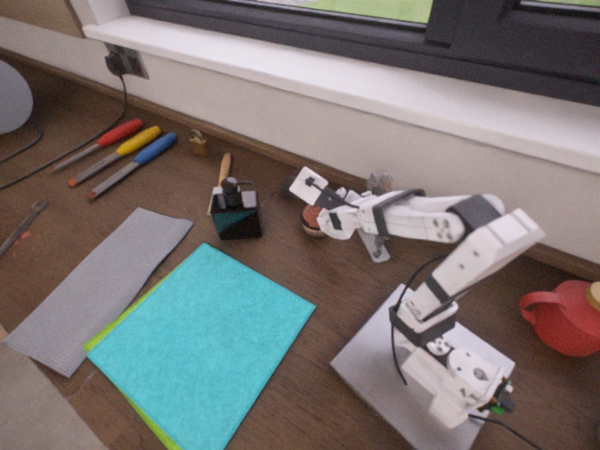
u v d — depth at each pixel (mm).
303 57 609
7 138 841
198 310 472
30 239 592
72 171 729
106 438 372
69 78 1065
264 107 671
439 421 353
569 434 353
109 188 681
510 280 486
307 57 608
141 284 507
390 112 482
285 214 603
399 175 588
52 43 1030
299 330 444
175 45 688
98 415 389
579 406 371
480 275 227
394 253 530
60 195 673
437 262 514
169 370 416
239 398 389
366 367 395
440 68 519
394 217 284
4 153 793
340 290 488
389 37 535
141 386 404
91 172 702
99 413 390
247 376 406
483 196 234
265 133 725
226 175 676
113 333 454
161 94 863
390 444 355
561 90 449
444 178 538
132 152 762
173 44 693
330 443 358
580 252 488
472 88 493
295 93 599
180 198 648
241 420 375
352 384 383
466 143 477
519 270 497
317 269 516
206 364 419
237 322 456
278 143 722
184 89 789
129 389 402
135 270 529
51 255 563
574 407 370
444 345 338
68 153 773
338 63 582
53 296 502
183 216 613
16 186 701
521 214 215
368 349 410
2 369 1315
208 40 700
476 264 212
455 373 320
